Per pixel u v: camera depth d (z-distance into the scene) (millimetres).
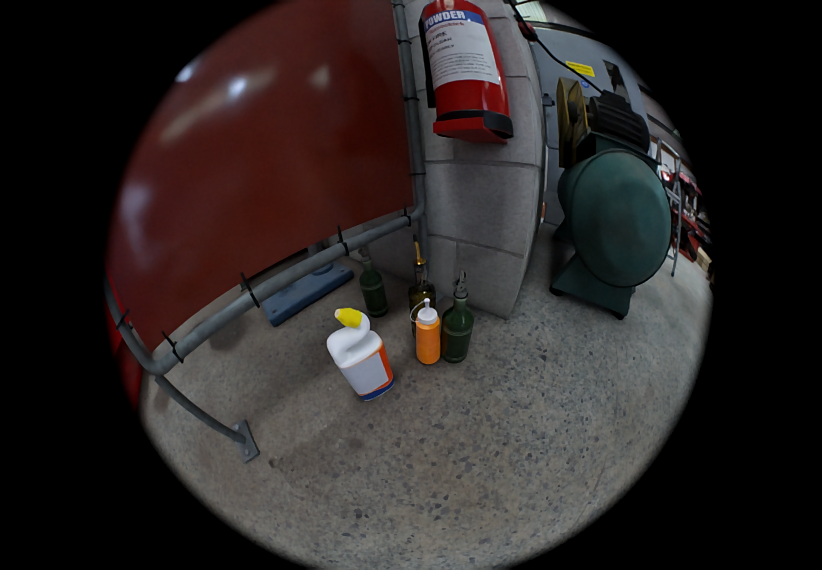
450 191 476
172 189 84
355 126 286
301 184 258
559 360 383
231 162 152
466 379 405
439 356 451
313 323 613
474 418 318
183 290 136
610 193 249
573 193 375
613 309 428
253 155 176
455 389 387
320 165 271
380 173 377
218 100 76
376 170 366
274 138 189
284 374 430
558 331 465
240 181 177
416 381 418
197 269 155
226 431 180
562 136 495
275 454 225
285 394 375
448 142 403
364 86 251
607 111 169
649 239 186
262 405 332
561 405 278
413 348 505
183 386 265
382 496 184
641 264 231
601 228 308
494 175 378
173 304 120
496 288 525
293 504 124
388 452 272
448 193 484
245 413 295
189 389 271
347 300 714
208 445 146
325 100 216
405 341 529
